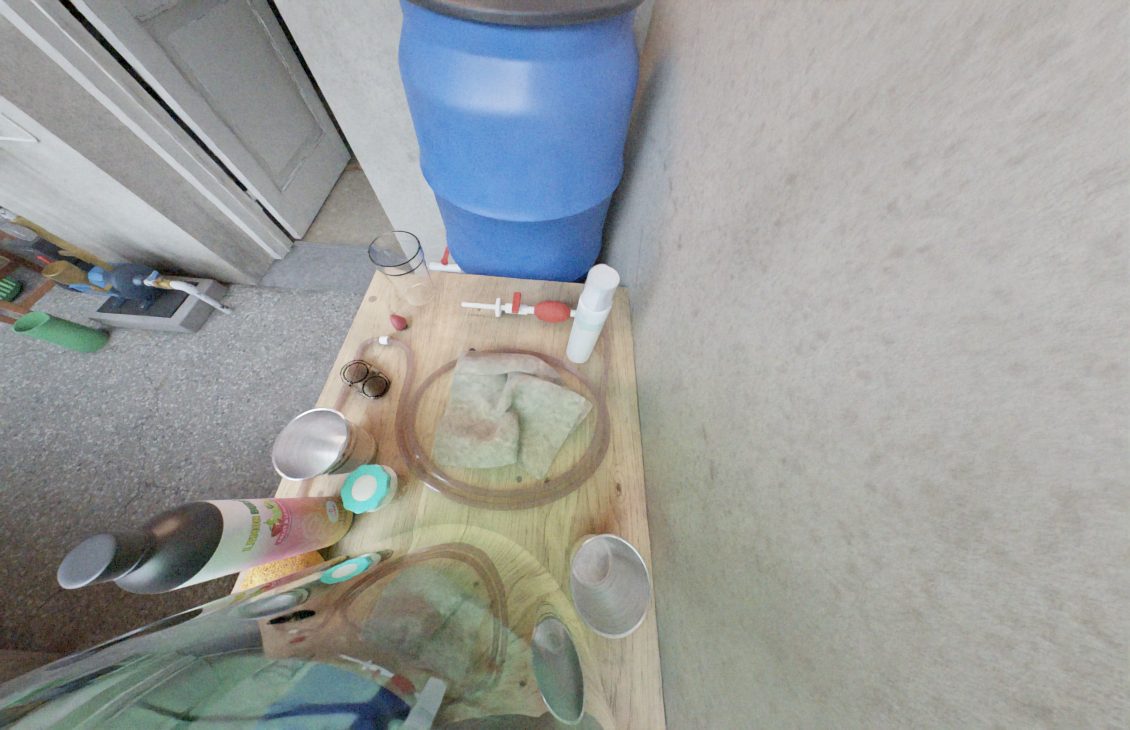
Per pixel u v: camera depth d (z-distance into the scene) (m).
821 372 0.151
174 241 1.147
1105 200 0.077
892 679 0.113
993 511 0.092
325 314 1.322
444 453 0.367
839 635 0.133
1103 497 0.074
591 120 0.360
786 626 0.159
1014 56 0.095
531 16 0.275
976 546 0.094
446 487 0.357
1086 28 0.082
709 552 0.231
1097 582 0.074
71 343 1.129
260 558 0.225
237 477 1.003
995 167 0.097
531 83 0.320
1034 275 0.087
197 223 1.131
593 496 0.360
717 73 0.279
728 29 0.266
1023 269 0.090
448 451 0.367
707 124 0.290
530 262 0.541
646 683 0.285
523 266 0.550
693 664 0.240
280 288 1.379
